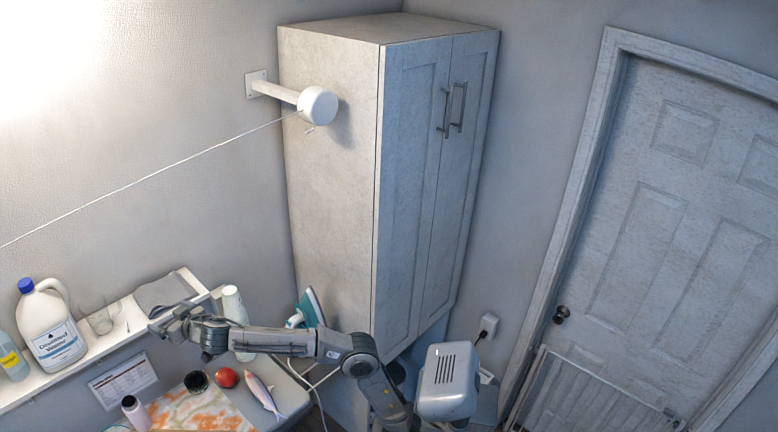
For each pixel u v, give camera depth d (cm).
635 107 127.9
